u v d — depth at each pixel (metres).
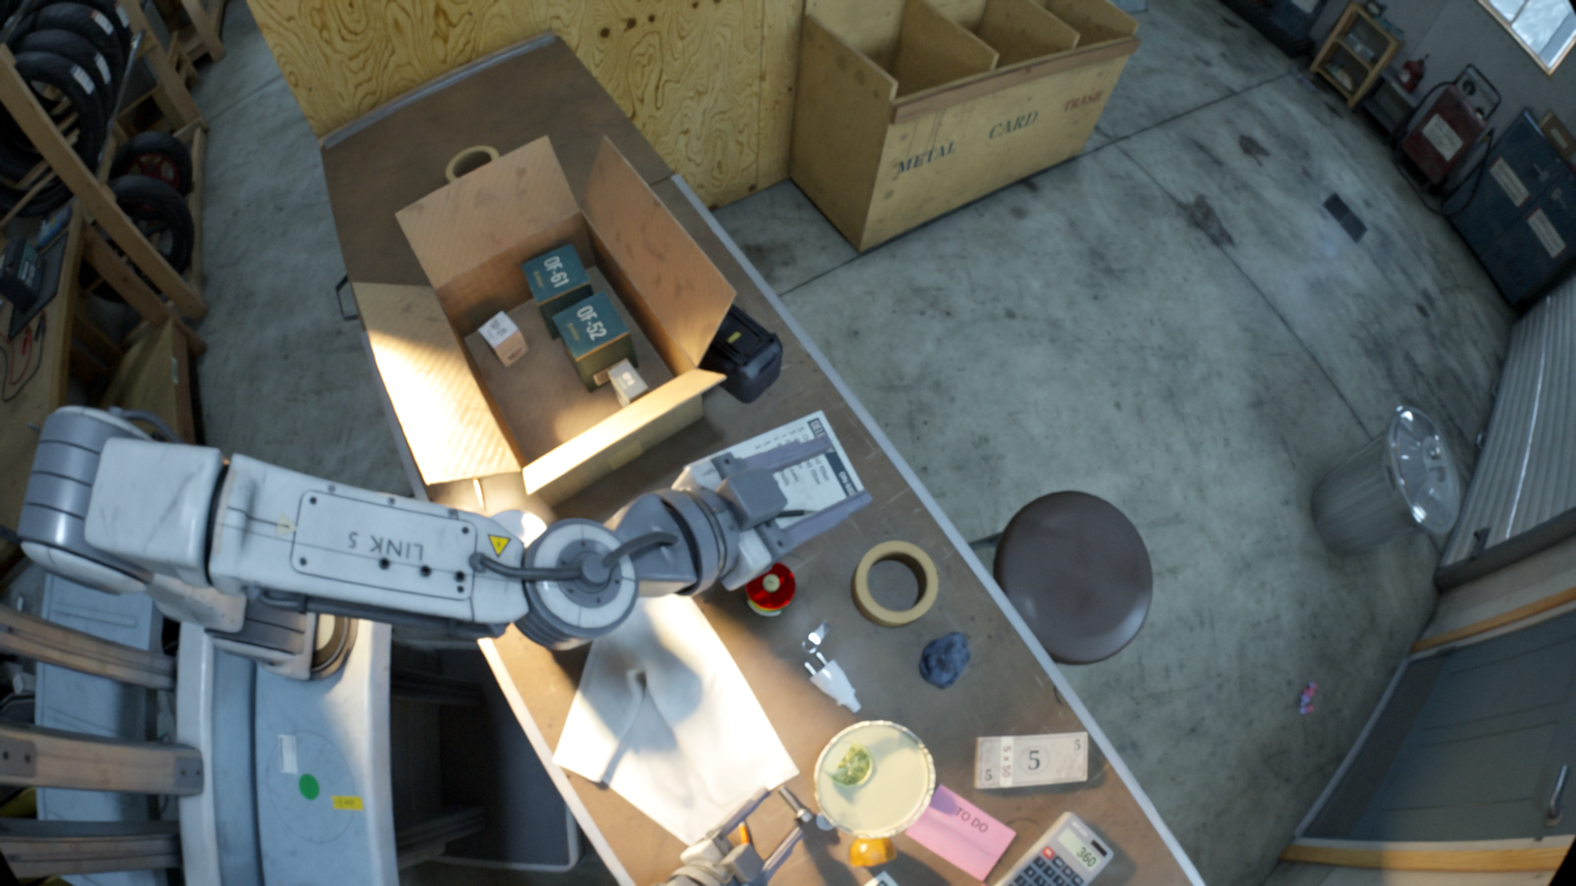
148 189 1.624
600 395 0.932
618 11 1.405
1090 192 2.506
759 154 2.178
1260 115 3.015
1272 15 3.467
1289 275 2.442
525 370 0.942
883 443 0.930
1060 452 1.987
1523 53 1.904
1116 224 2.439
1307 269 2.478
